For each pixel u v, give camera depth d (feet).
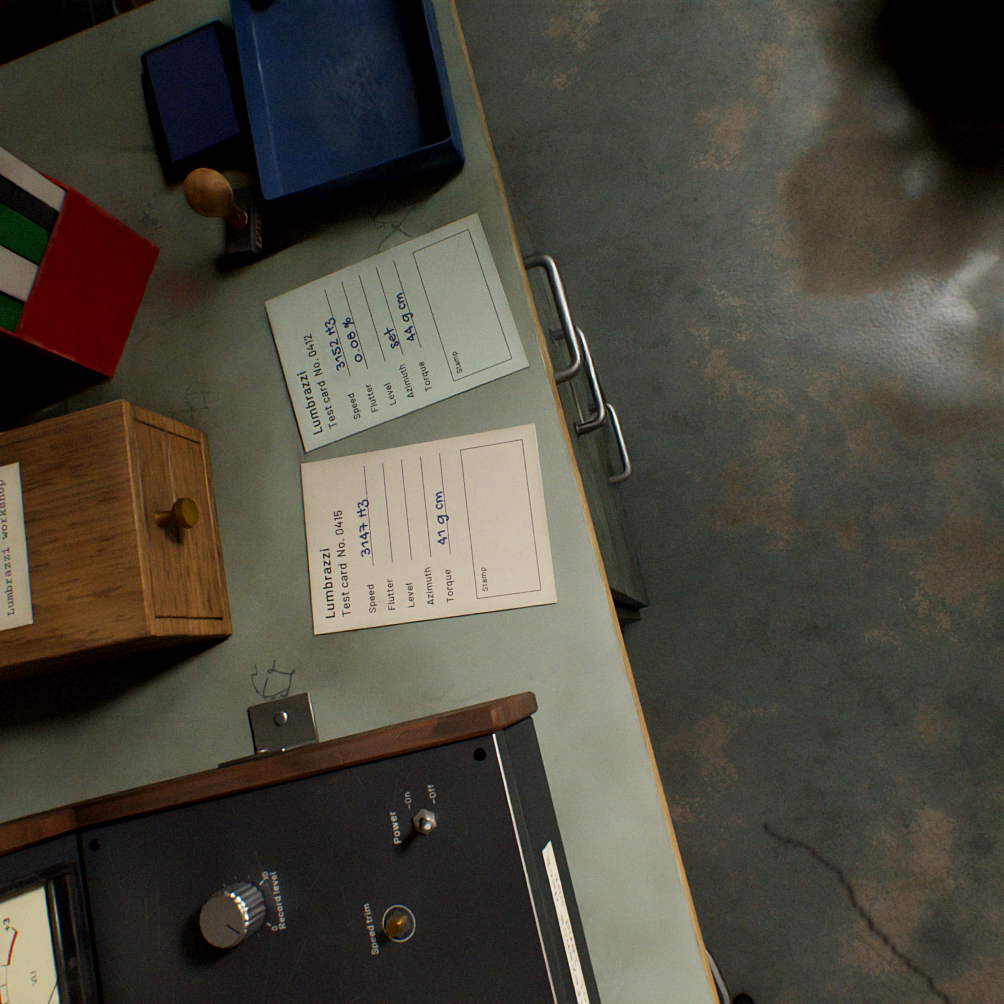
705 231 4.514
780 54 4.560
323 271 1.803
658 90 4.678
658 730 4.221
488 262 1.721
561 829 1.546
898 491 4.137
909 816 3.936
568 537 1.616
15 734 1.807
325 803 1.306
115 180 1.947
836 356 4.285
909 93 4.387
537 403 1.664
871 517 4.147
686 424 4.397
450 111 1.717
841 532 4.167
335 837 1.295
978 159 4.270
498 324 1.699
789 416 4.294
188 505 1.545
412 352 1.730
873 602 4.093
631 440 4.446
